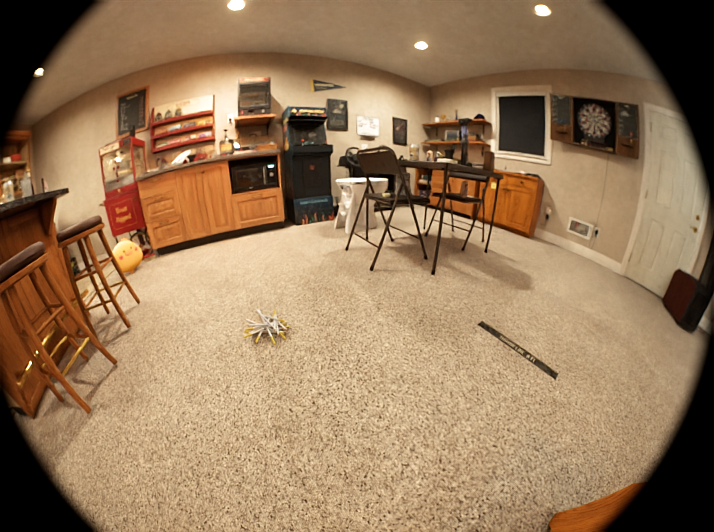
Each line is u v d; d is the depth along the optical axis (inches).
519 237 83.89
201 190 67.39
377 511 10.63
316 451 16.76
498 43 43.90
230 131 79.48
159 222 62.37
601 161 42.63
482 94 85.43
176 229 67.52
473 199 62.65
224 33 42.50
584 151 48.96
